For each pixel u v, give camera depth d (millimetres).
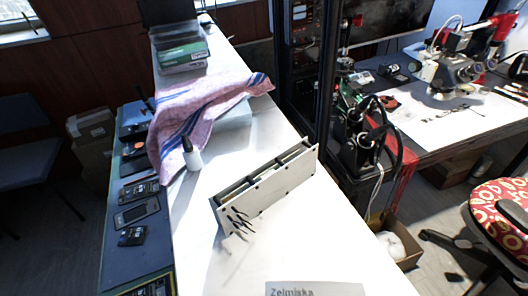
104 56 1740
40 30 1643
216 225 440
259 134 606
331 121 1240
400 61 1618
